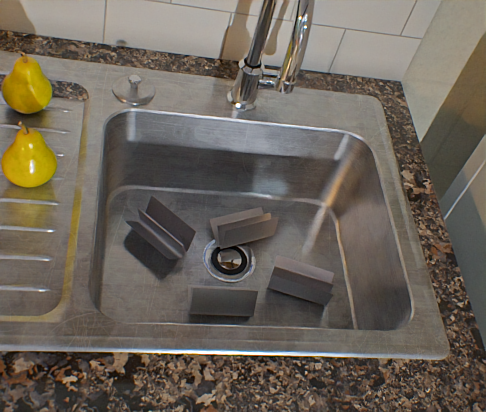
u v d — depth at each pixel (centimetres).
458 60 129.1
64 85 109.5
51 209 94.5
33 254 89.5
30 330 82.3
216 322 108.1
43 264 88.9
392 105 125.4
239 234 115.3
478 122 142.5
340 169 123.1
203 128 113.7
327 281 115.7
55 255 90.1
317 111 119.2
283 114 116.7
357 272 116.3
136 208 118.6
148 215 116.9
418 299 98.3
